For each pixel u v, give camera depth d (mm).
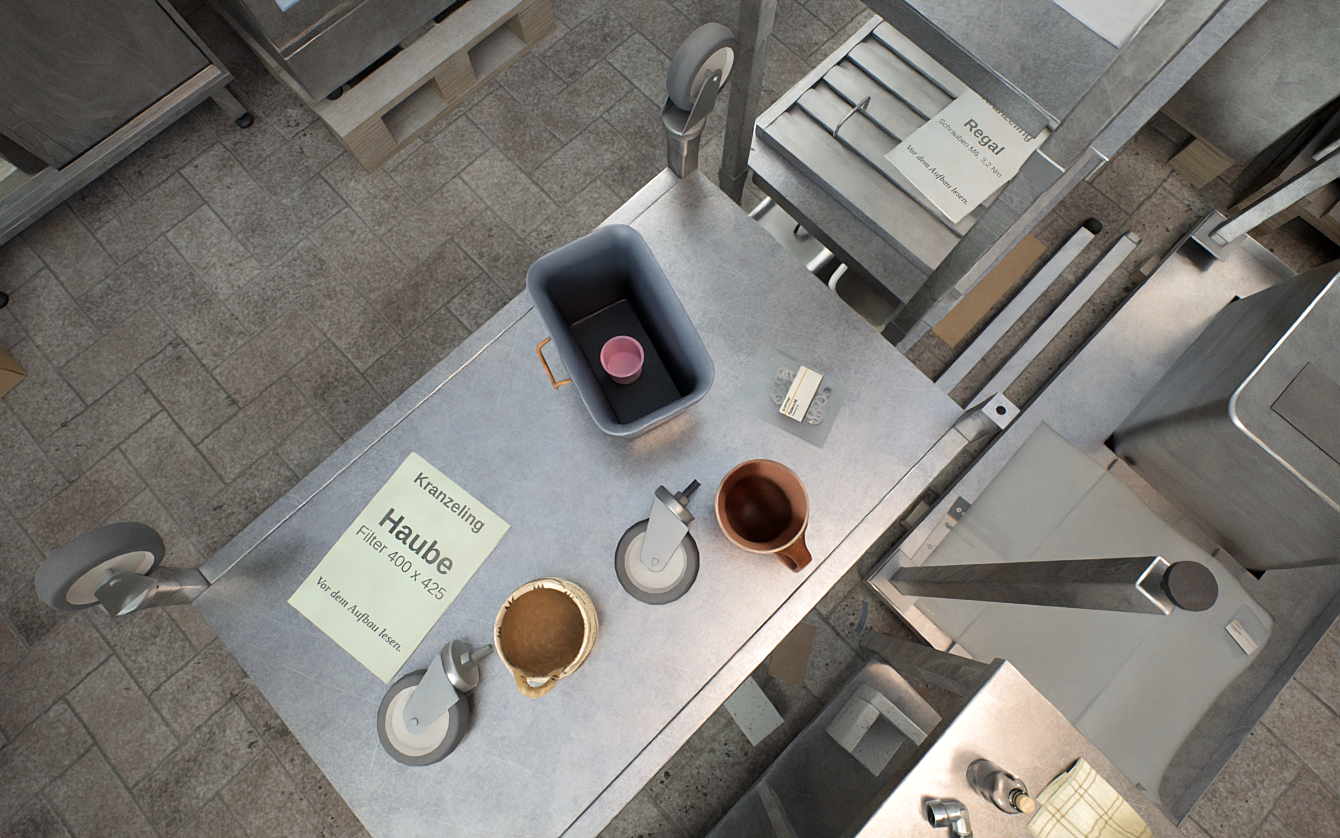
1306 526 1191
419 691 688
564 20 1762
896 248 986
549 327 677
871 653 1324
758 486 742
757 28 742
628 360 808
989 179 991
